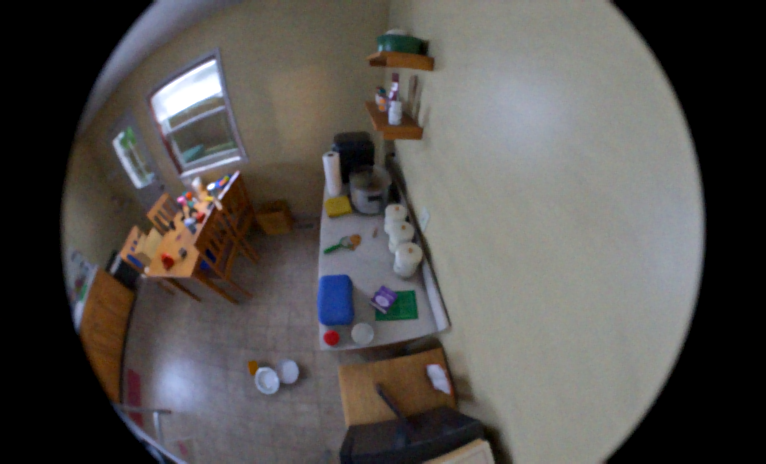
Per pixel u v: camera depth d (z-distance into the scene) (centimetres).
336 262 85.6
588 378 10.4
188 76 66.1
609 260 12.1
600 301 12.7
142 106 51.5
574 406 10.1
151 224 153.6
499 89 27.1
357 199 100.8
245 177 162.5
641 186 6.8
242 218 158.3
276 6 54.7
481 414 34.5
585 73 9.1
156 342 81.0
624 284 9.3
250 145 138.9
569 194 18.5
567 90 13.4
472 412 39.3
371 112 82.7
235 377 95.7
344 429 85.2
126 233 109.9
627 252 9.3
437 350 65.8
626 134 7.1
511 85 23.7
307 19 71.3
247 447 53.0
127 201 99.2
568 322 17.7
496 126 31.6
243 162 148.5
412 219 94.9
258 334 128.0
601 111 9.6
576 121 14.1
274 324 137.2
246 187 171.8
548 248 23.5
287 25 70.6
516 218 30.9
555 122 17.9
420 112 69.4
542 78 16.7
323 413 92.6
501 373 31.6
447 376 45.9
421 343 96.3
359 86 124.0
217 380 87.6
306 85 113.9
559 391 14.6
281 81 105.2
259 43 74.4
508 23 16.2
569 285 18.8
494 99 29.6
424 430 31.7
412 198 95.4
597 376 9.0
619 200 10.3
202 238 91.8
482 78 30.6
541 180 23.6
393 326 67.5
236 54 73.4
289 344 127.7
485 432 29.6
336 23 79.2
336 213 103.7
